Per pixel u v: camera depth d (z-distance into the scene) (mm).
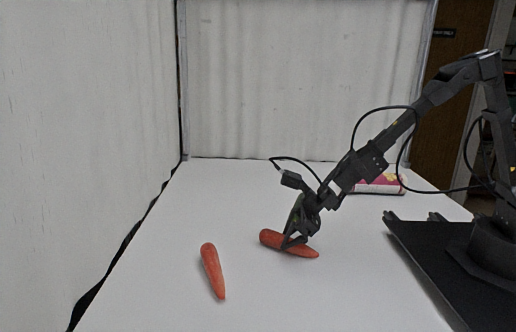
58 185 512
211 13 1238
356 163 668
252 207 975
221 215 919
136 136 823
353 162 668
